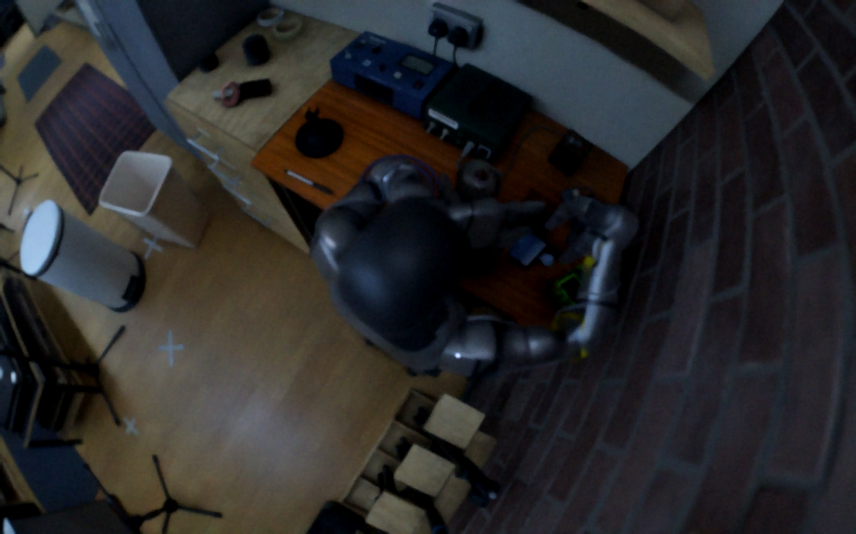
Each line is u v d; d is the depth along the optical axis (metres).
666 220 0.606
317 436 1.362
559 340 0.504
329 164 0.816
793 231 0.254
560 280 0.693
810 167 0.240
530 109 0.949
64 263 0.919
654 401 0.379
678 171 0.634
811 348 0.174
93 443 1.101
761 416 0.199
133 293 1.388
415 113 0.867
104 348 1.318
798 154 0.267
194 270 1.552
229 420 1.326
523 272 0.769
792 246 0.250
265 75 0.908
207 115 0.840
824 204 0.207
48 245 0.821
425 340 0.471
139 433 1.203
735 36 0.447
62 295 1.355
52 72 2.016
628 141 0.872
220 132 0.827
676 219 0.565
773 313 0.245
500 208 0.507
